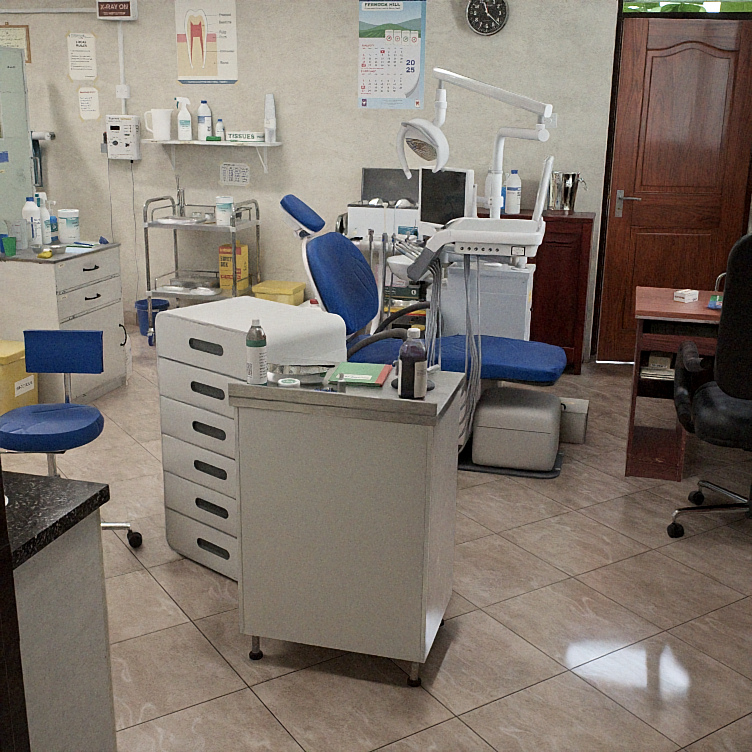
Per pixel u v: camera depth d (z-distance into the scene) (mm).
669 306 4020
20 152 6292
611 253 5816
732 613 3040
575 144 5692
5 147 6138
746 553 3454
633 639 2881
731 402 3409
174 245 6441
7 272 4649
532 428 4084
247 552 2629
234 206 5867
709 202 5712
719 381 3215
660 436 4372
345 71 5928
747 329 3125
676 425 4442
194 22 6090
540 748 2383
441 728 2454
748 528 3661
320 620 2626
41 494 1660
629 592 3161
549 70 5619
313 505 2536
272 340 2876
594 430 4746
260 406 2487
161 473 4100
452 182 4660
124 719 2466
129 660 2727
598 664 2748
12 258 4612
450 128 5856
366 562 2541
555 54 5587
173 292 6115
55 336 3339
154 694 2572
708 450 4494
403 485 2453
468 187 4578
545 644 2847
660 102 5567
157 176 6439
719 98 5550
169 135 6221
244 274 6247
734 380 3200
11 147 6197
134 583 3163
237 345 2913
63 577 1610
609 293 5884
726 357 3178
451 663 2741
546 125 5695
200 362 3049
